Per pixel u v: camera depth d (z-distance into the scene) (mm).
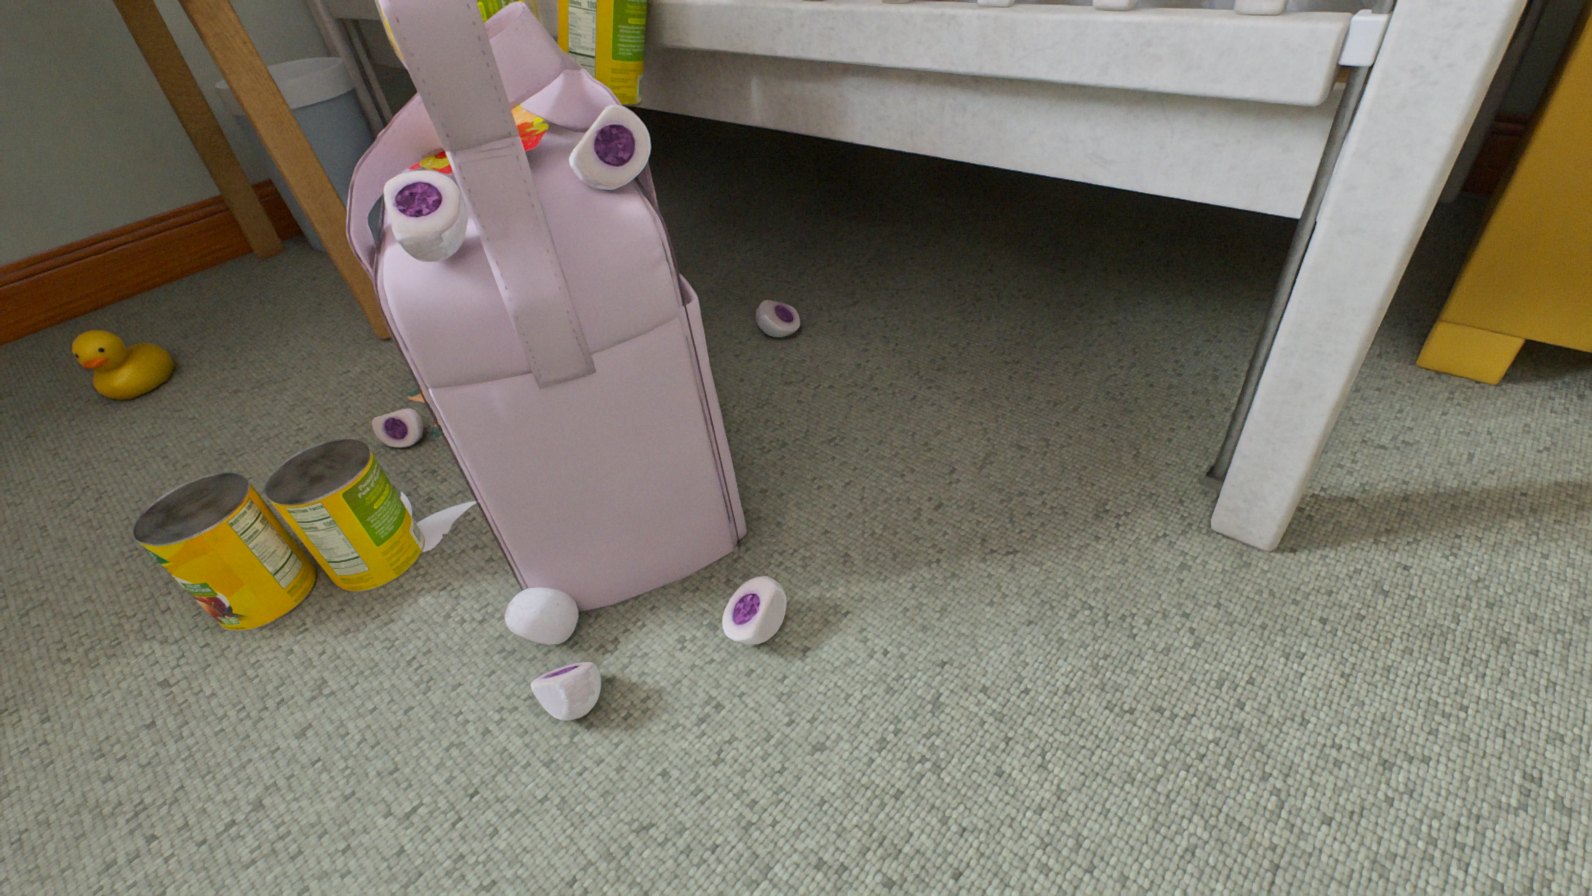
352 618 576
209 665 554
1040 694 468
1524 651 458
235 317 1029
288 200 1129
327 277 1106
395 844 435
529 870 416
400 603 583
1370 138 368
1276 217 940
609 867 413
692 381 484
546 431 446
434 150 452
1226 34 391
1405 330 727
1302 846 387
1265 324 465
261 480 728
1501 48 325
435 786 461
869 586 549
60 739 516
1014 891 384
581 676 467
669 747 466
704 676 504
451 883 415
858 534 591
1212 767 422
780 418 719
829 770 444
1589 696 432
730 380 779
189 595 614
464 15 286
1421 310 750
